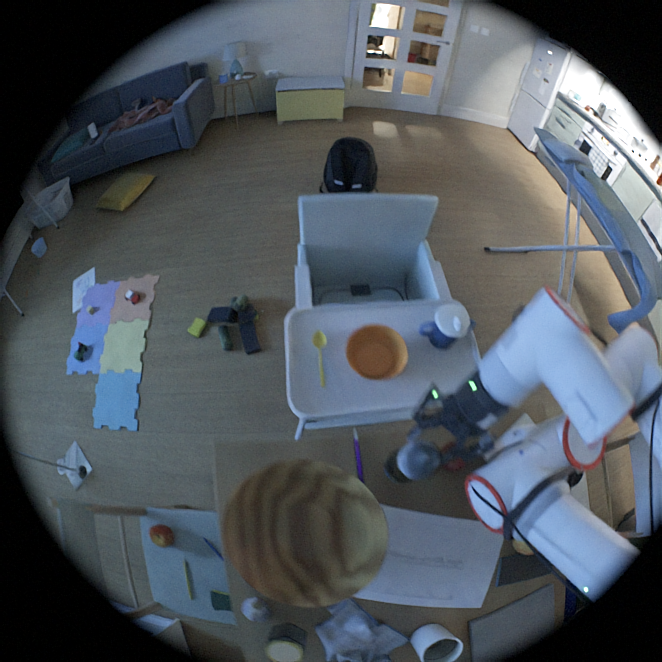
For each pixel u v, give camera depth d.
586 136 1.804
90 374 1.341
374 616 0.452
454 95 2.648
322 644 0.409
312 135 2.417
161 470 1.187
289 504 0.549
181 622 0.832
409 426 1.383
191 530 0.730
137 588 0.873
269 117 2.591
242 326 1.510
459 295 1.724
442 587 0.485
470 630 0.417
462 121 2.874
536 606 0.425
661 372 0.265
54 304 1.509
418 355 0.708
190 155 2.250
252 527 0.500
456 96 2.658
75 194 2.060
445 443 0.633
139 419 1.279
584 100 1.949
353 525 0.525
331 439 0.624
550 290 0.338
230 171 2.125
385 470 0.576
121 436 1.225
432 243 1.887
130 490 1.114
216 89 2.304
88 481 1.082
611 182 1.758
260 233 1.830
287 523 0.534
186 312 1.557
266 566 0.462
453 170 2.312
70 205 1.943
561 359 0.304
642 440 0.626
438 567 0.508
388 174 2.189
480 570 0.501
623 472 1.273
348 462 0.605
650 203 1.405
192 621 0.849
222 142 2.345
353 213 0.761
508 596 0.464
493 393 0.383
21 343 1.346
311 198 0.708
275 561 0.480
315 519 0.543
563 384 0.301
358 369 0.673
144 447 1.222
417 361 0.702
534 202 2.259
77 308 1.512
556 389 0.313
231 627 0.871
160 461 1.205
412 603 0.467
